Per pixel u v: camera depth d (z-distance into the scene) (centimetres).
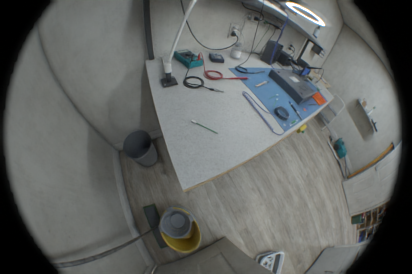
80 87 45.0
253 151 32.3
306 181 116.7
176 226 73.8
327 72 143.9
